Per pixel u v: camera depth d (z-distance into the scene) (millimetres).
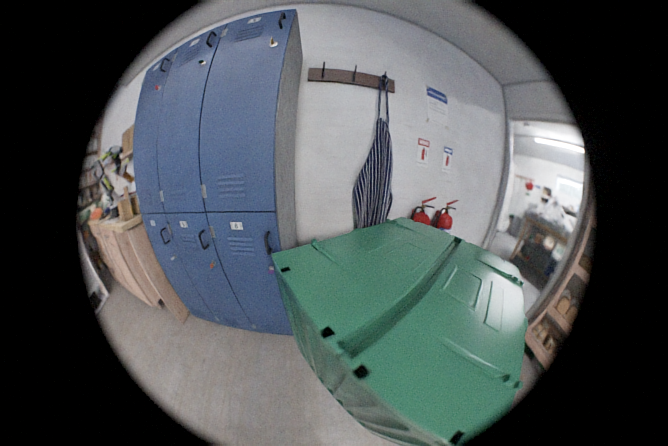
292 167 753
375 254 447
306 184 886
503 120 763
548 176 1196
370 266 390
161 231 399
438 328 197
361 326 222
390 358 159
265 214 478
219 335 675
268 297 627
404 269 374
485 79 584
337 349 179
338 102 716
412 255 438
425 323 213
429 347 165
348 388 192
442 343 165
